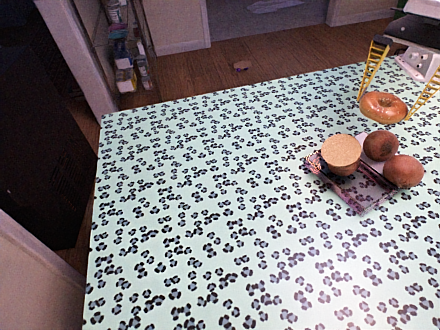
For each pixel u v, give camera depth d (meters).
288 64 2.575
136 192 0.643
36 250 0.818
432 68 0.852
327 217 0.569
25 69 1.172
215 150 0.724
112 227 0.582
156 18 2.609
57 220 1.260
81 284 1.033
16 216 1.136
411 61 0.932
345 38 2.882
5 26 3.724
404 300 0.454
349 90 0.877
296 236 0.544
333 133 0.743
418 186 0.609
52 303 0.863
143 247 0.546
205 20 2.722
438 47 0.478
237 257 0.521
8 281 0.706
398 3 2.994
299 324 0.439
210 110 0.847
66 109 1.457
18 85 1.117
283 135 0.749
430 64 0.849
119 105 2.271
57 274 0.917
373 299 0.458
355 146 0.571
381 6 3.091
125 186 0.657
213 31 3.210
